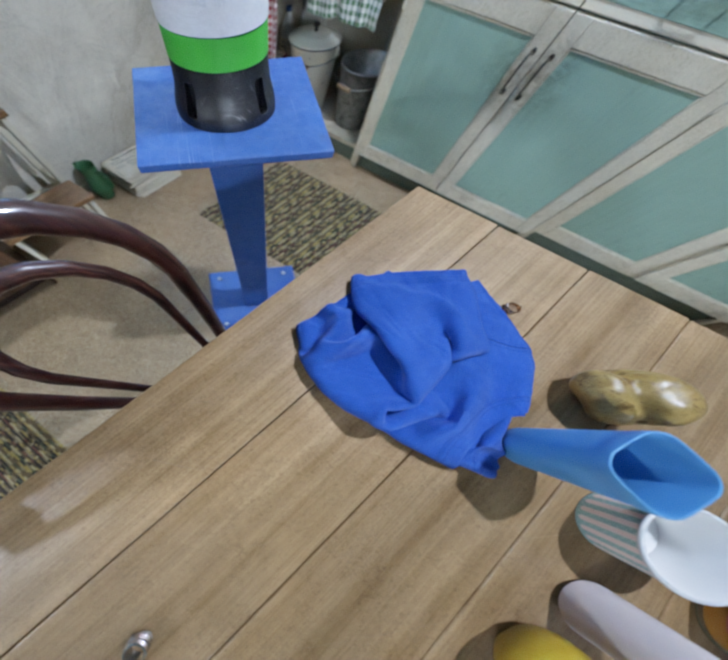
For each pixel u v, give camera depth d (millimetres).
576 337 294
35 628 220
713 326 1098
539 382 280
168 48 300
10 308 1116
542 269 320
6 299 1101
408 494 248
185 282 365
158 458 257
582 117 772
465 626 220
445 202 350
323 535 239
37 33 836
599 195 917
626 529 207
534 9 669
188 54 292
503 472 254
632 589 227
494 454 247
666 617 222
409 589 227
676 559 218
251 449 260
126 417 268
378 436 263
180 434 264
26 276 223
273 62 411
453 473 254
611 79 691
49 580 228
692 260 916
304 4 1256
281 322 299
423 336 269
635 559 201
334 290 311
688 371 283
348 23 884
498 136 915
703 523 209
